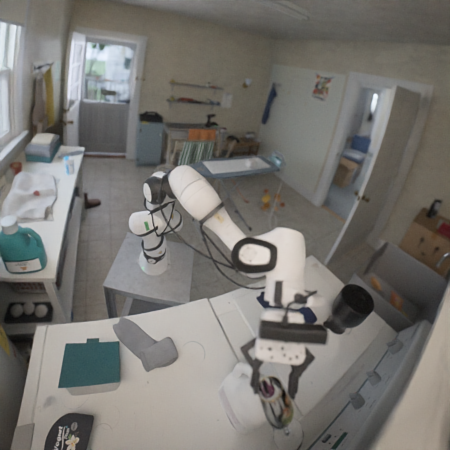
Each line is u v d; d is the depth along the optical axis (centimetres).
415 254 123.1
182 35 351.2
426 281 79.9
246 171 207.7
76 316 94.5
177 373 38.9
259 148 441.0
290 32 322.5
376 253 101.7
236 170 206.6
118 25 305.1
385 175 176.3
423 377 12.6
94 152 338.8
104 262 148.0
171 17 337.0
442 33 133.4
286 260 38.0
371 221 199.2
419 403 10.1
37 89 168.9
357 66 260.1
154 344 45.7
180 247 108.4
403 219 174.5
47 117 195.9
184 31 351.1
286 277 35.2
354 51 265.2
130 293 73.1
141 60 329.6
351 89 265.0
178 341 49.7
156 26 330.1
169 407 29.3
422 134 175.1
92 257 149.1
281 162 228.0
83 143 327.9
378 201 188.4
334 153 278.2
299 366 23.3
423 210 148.4
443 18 108.9
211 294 138.5
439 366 13.2
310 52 340.7
